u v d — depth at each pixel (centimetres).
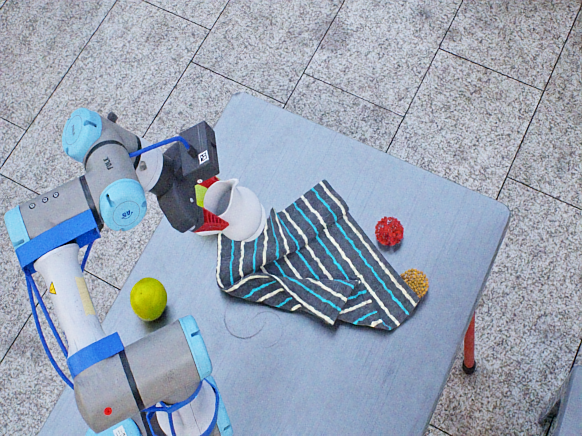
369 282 184.2
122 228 138.4
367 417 172.7
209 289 186.6
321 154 198.6
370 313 180.1
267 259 185.7
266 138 201.5
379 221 188.8
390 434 171.0
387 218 189.1
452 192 192.2
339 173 196.2
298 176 196.7
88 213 135.5
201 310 184.7
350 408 173.7
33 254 133.9
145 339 133.6
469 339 217.9
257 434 172.9
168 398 136.2
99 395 130.1
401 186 193.7
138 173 146.7
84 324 133.0
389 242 186.3
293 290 181.9
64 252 134.4
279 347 180.1
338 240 188.8
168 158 151.9
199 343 132.5
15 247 134.3
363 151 198.2
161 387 132.0
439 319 180.2
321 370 177.4
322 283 182.9
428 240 187.8
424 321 180.2
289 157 198.9
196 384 137.4
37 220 134.4
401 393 174.3
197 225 154.3
